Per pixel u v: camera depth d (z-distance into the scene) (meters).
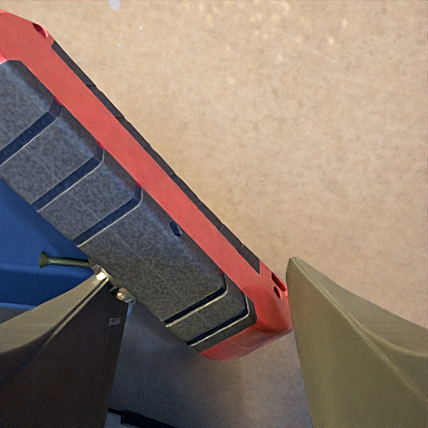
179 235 0.113
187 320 0.122
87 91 0.112
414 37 0.184
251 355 0.234
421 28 0.182
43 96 0.093
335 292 0.108
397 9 0.180
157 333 0.231
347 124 0.195
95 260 0.112
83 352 0.101
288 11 0.181
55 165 0.098
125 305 0.143
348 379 0.092
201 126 0.197
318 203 0.207
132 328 0.230
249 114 0.195
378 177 0.203
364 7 0.180
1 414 0.064
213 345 0.128
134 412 0.248
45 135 0.095
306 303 0.125
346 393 0.094
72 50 0.187
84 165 0.099
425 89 0.190
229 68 0.189
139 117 0.196
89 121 0.104
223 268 0.123
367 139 0.197
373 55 0.186
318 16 0.182
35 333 0.081
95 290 0.111
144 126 0.197
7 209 0.207
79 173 0.100
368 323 0.088
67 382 0.091
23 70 0.092
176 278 0.115
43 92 0.093
